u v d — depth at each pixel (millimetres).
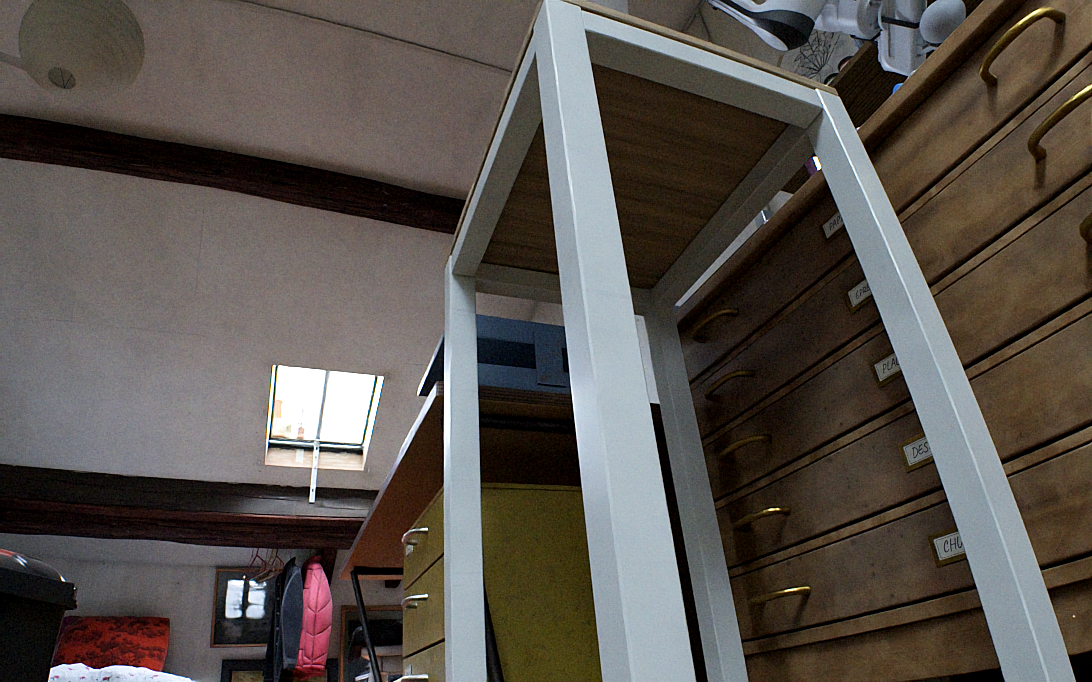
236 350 3299
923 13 949
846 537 752
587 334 424
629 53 643
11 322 2848
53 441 3308
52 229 2661
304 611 3827
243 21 2180
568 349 454
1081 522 506
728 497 963
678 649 338
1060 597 520
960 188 657
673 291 1040
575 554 1148
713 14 2240
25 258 2696
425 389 1307
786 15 1057
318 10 2188
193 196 2771
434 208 3023
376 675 1863
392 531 1755
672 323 1067
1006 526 491
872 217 649
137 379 3235
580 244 460
